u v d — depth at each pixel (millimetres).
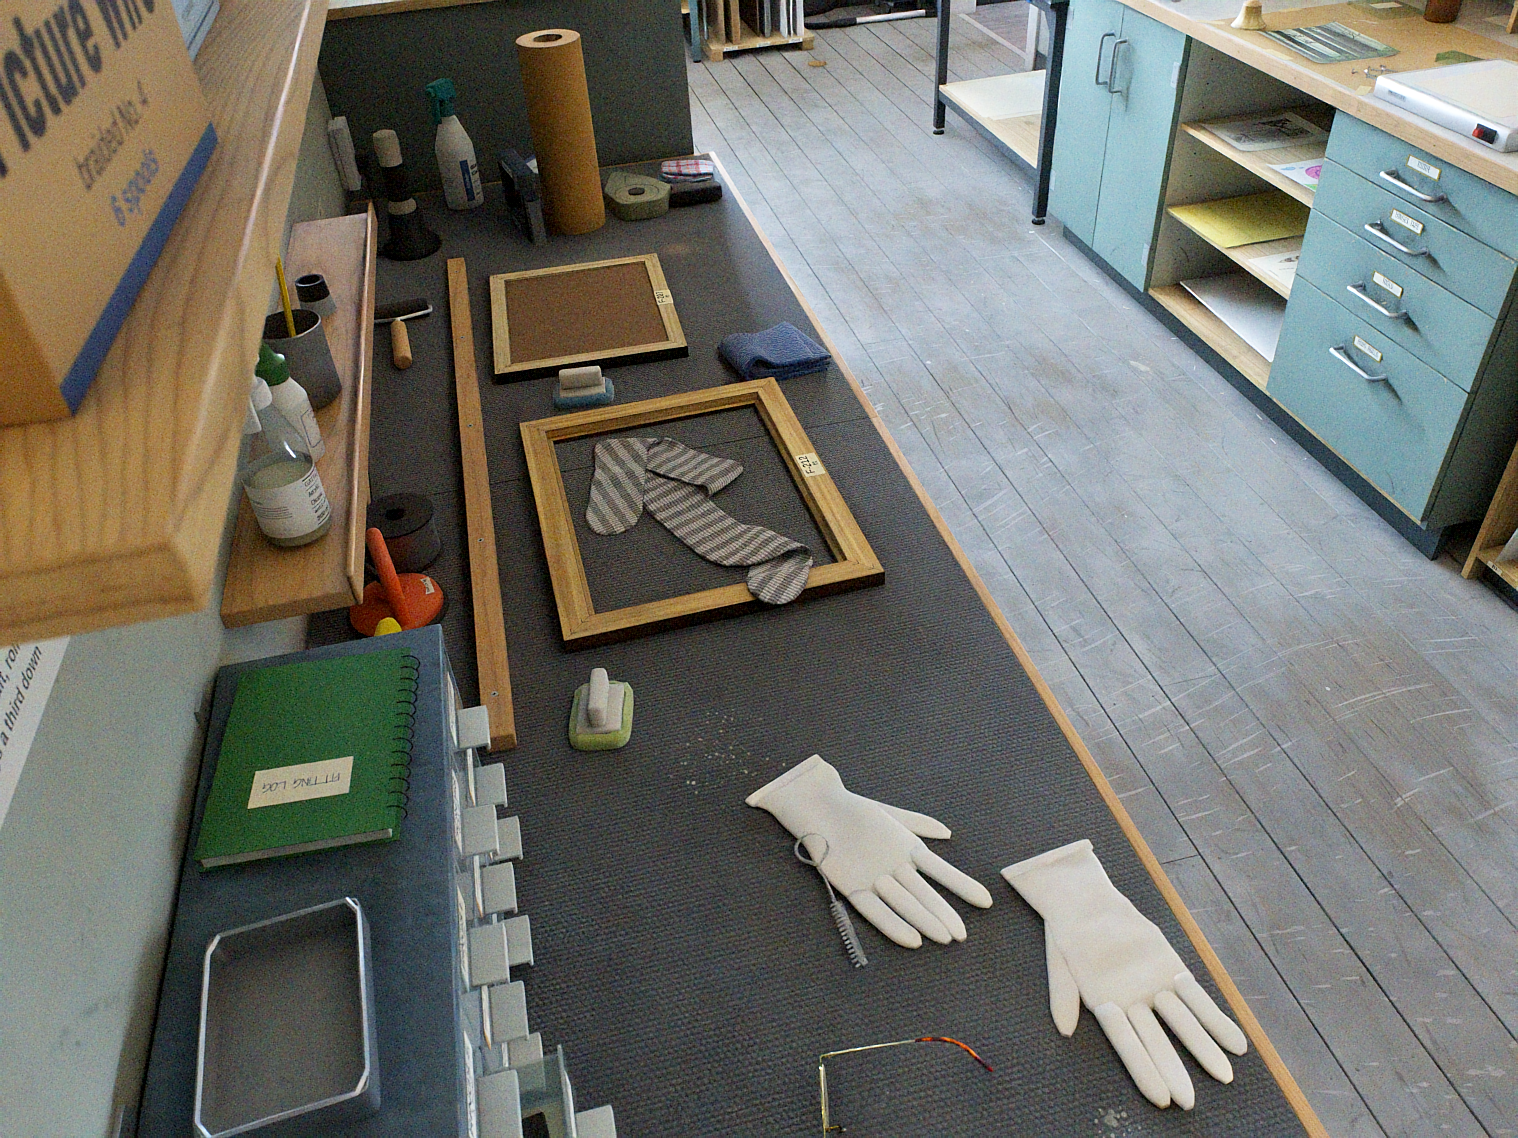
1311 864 2057
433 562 1403
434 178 2376
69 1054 589
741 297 1916
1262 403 3184
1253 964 1914
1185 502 2897
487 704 1183
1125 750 2285
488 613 1294
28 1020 557
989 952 957
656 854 1053
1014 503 2934
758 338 1753
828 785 1093
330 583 987
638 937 987
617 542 1418
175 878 768
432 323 1906
